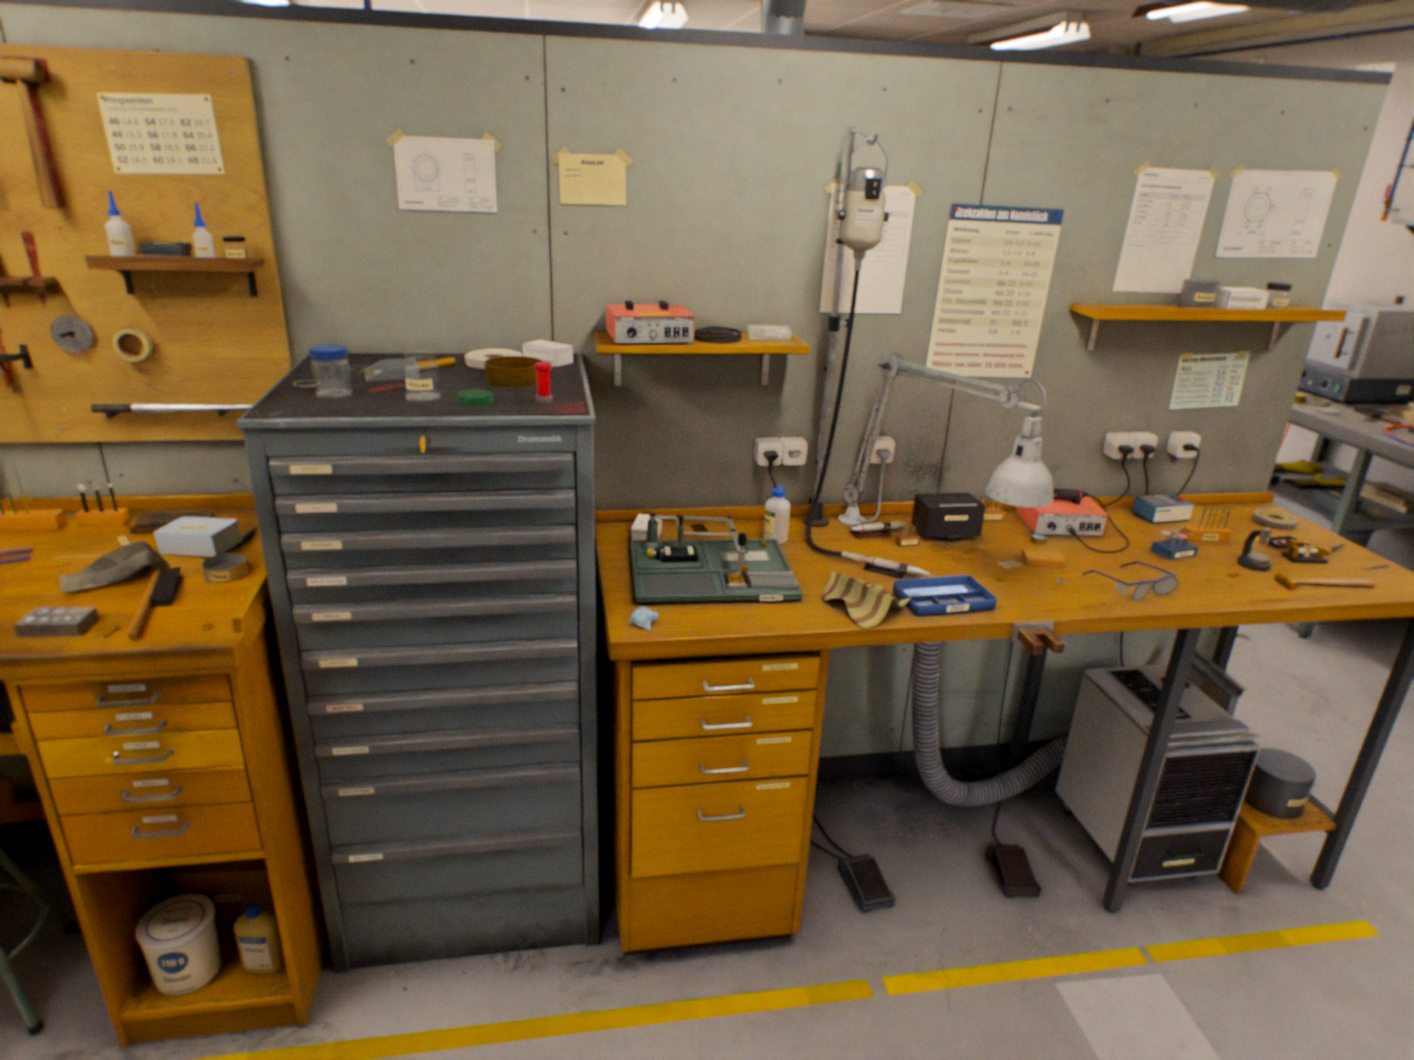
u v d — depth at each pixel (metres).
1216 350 2.479
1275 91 2.224
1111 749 2.475
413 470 1.674
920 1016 2.093
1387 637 3.886
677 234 2.124
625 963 2.198
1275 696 3.418
